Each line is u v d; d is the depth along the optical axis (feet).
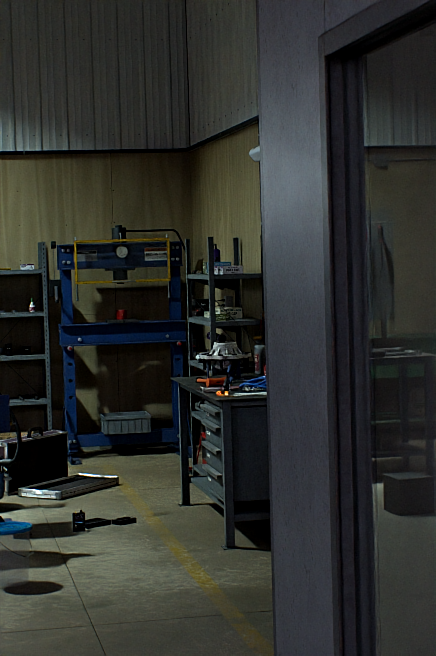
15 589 23.188
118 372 39.860
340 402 5.182
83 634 20.284
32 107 39.087
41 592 22.925
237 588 22.795
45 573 24.306
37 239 39.224
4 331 39.158
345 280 5.164
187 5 39.571
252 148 30.074
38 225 39.211
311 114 5.329
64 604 22.081
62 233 39.356
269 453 6.948
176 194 39.957
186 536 27.143
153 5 39.635
